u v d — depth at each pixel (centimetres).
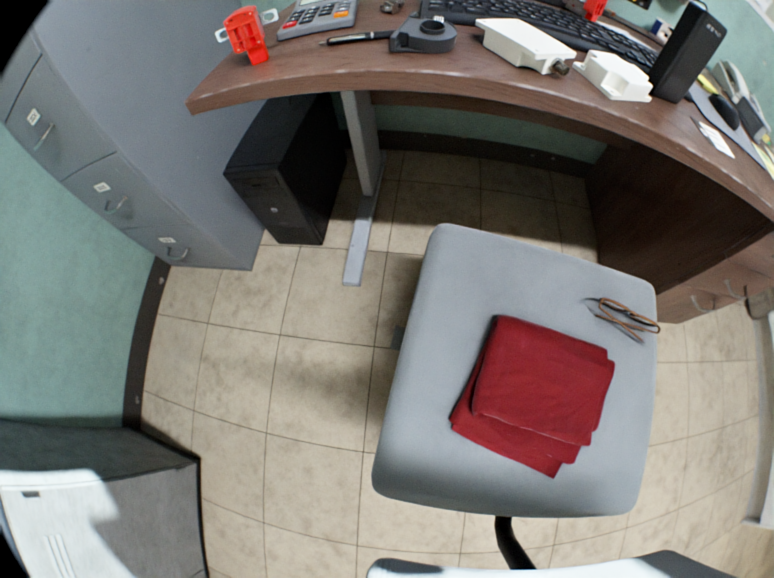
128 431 60.8
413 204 103.4
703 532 63.3
